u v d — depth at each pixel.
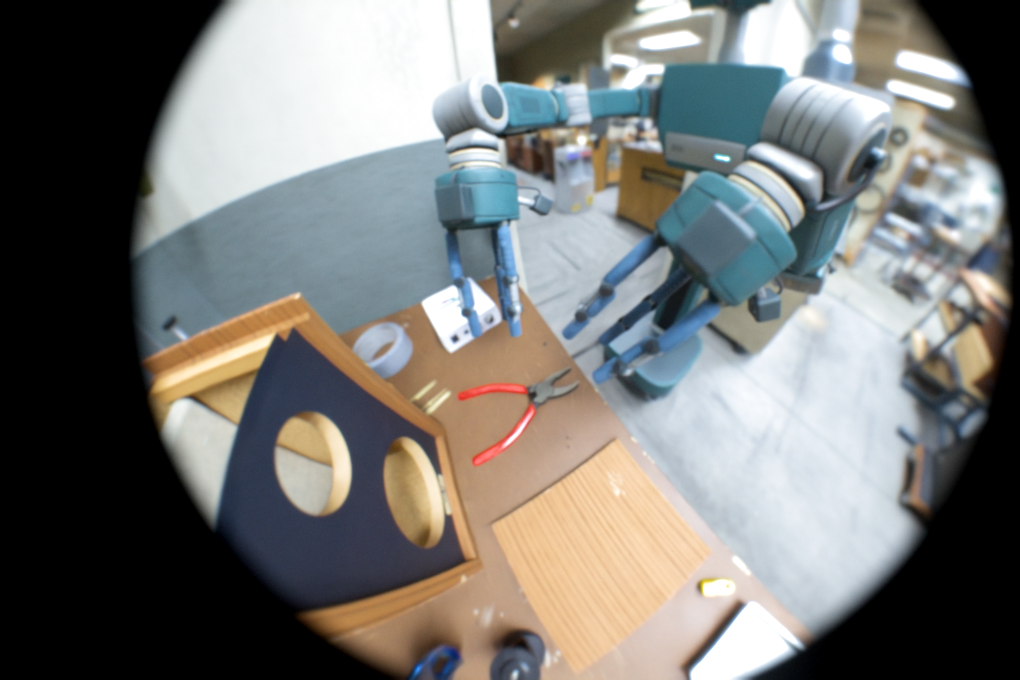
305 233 0.331
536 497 0.232
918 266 2.052
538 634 0.119
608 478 0.249
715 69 0.390
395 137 0.354
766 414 0.983
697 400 1.097
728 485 0.758
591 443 0.298
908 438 0.617
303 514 0.062
